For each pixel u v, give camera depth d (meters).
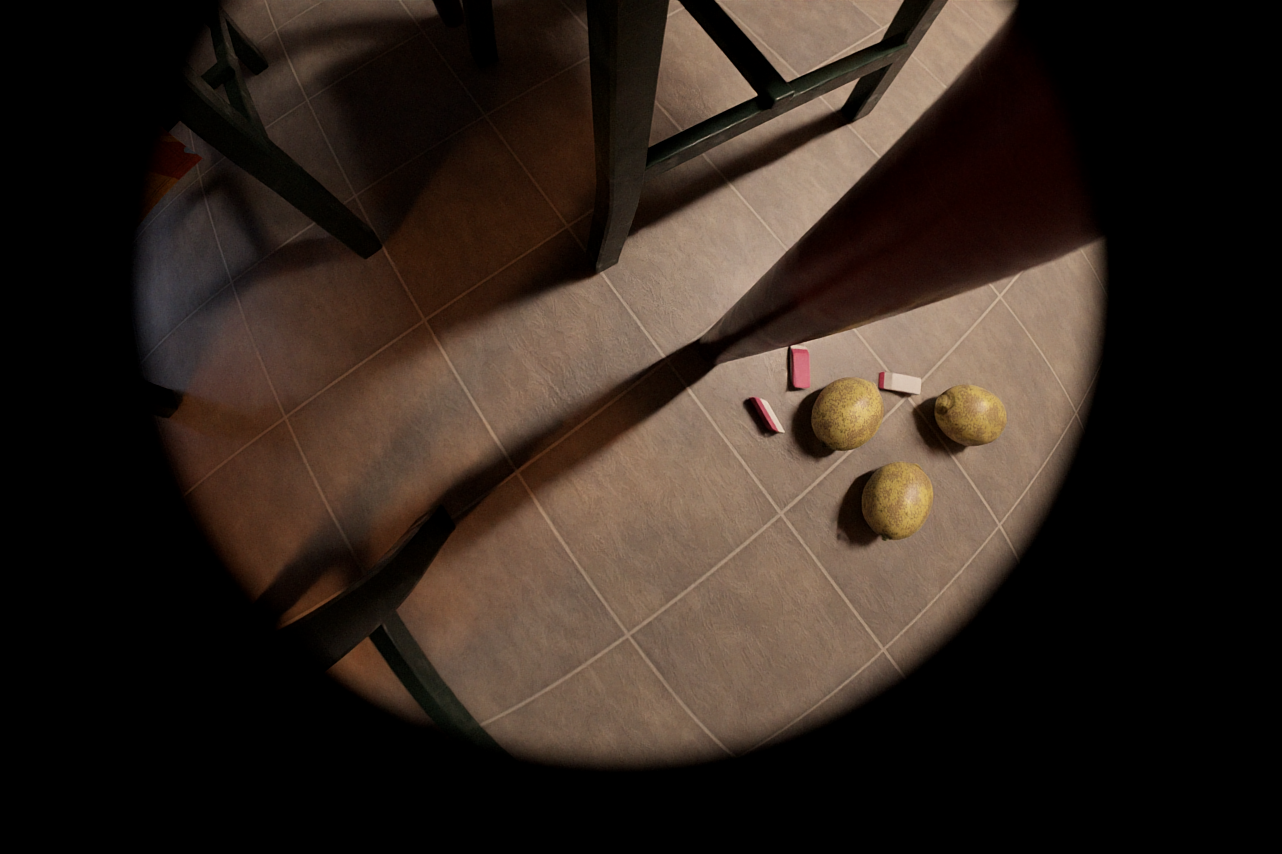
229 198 0.602
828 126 0.641
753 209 0.599
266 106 0.651
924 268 0.139
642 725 0.418
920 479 0.437
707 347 0.478
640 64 0.243
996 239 0.108
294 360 0.534
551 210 0.597
